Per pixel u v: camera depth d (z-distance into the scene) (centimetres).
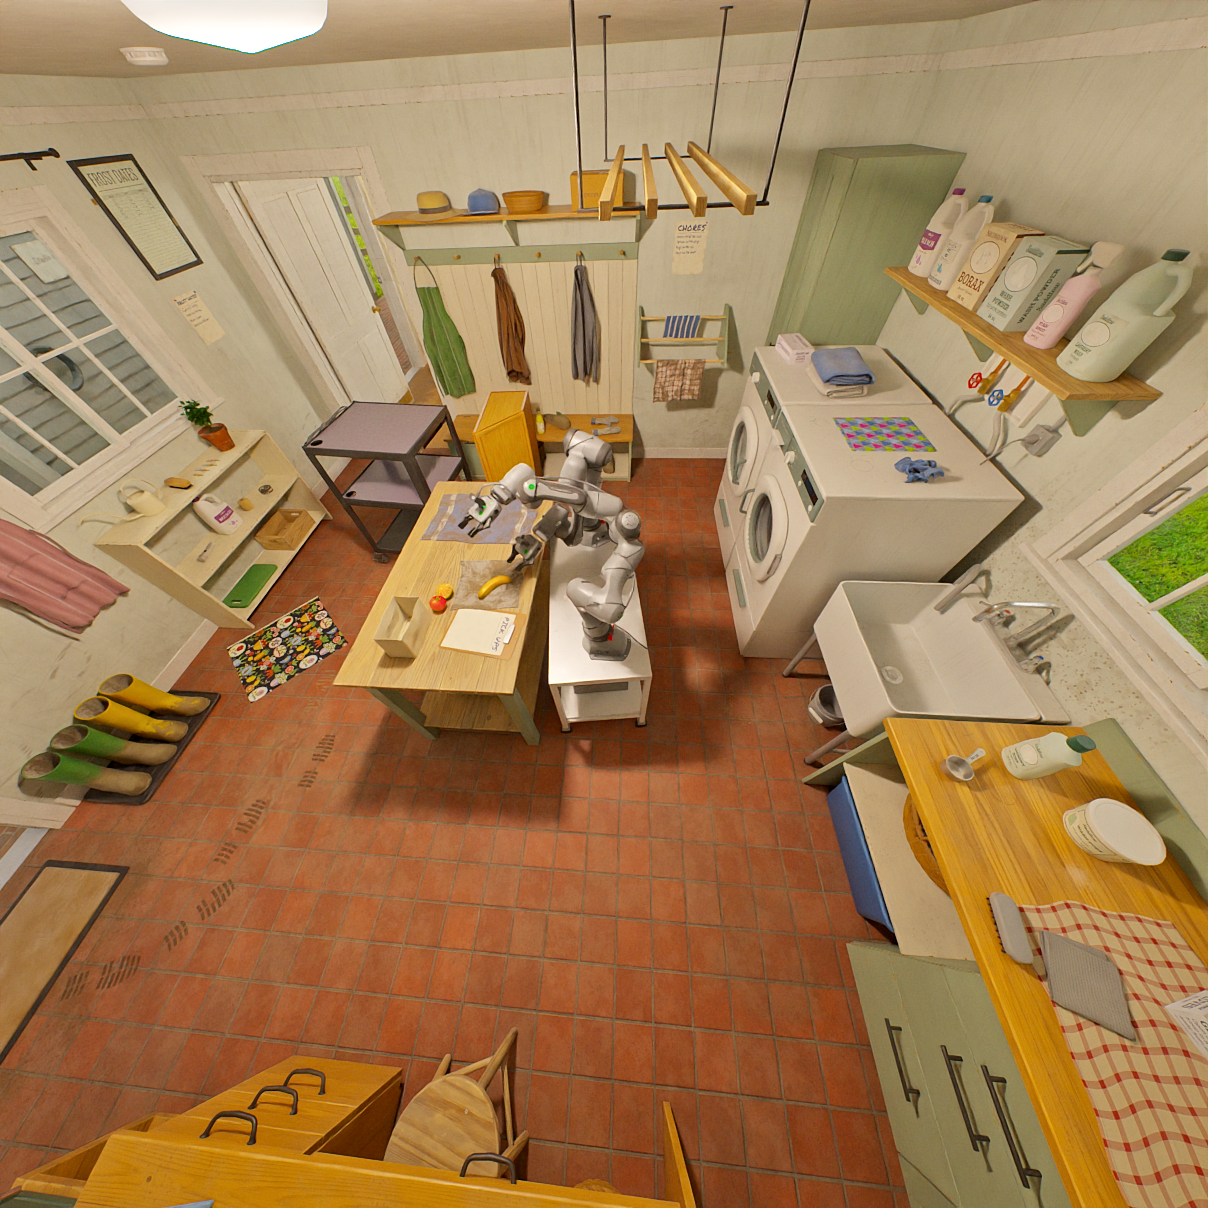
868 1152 131.0
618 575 150.6
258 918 175.4
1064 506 136.8
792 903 171.7
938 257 178.1
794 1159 130.7
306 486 317.7
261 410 305.8
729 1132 134.6
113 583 215.1
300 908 177.1
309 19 64.2
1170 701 108.5
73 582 197.7
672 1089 140.9
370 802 203.2
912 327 213.2
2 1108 144.0
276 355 317.4
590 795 201.4
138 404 235.9
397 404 256.4
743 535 230.5
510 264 272.1
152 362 241.9
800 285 241.1
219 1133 101.0
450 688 150.2
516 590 178.9
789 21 163.6
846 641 166.1
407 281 284.2
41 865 191.2
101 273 211.5
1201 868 100.9
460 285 283.7
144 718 221.2
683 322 282.9
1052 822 112.0
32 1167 135.5
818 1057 144.2
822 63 198.4
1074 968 92.9
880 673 177.6
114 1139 92.9
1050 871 105.2
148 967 166.6
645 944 165.2
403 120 224.0
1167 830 107.3
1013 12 160.7
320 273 332.2
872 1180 127.7
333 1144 107.0
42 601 188.4
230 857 190.3
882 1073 133.1
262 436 278.2
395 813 199.6
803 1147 132.1
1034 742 113.9
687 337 290.2
